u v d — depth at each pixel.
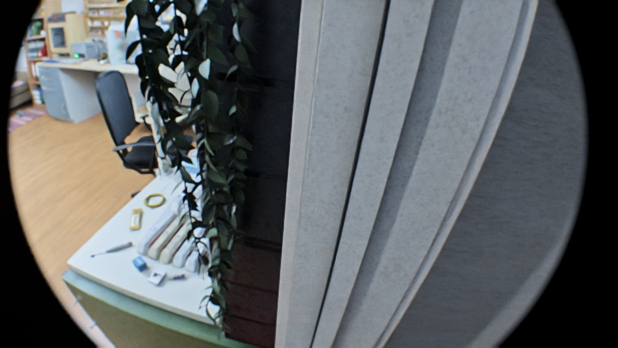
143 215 0.977
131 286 0.705
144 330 0.703
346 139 0.215
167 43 0.241
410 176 0.219
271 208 0.384
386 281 0.281
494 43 0.164
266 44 0.283
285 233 0.281
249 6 0.268
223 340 0.641
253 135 0.335
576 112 0.362
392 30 0.163
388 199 0.233
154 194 1.083
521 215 0.465
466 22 0.162
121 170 2.404
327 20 0.178
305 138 0.227
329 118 0.209
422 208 0.231
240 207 0.387
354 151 0.218
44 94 3.034
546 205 0.445
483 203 0.469
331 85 0.198
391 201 0.233
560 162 0.404
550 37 0.328
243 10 0.240
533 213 0.458
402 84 0.177
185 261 0.803
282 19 0.269
